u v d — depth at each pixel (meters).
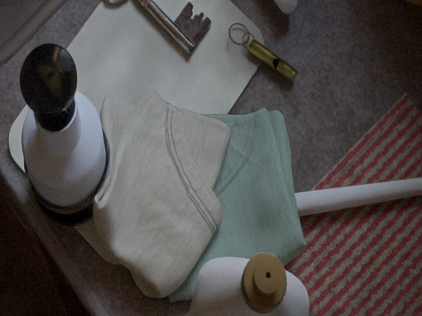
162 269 0.798
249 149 0.852
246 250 0.822
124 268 0.840
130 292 0.834
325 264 0.836
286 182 0.821
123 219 0.819
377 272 0.833
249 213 0.830
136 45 0.899
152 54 0.896
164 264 0.798
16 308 1.754
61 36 0.906
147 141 0.840
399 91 0.887
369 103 0.884
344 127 0.877
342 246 0.840
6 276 1.771
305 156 0.869
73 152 0.739
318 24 0.908
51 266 1.274
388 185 0.840
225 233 0.832
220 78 0.888
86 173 0.748
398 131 0.871
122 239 0.816
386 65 0.895
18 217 1.113
